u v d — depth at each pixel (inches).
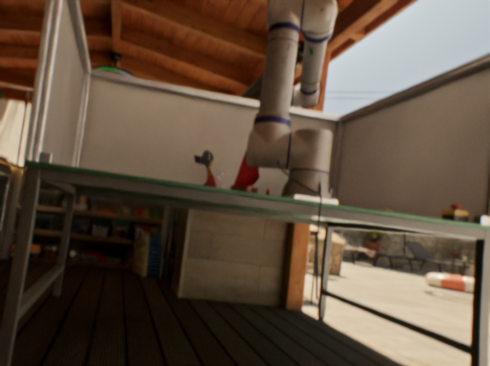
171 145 110.01
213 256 122.38
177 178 109.96
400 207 91.48
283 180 116.25
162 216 171.54
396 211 92.56
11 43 194.97
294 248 123.43
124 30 175.68
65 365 59.86
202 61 181.99
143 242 152.09
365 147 107.49
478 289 68.46
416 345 100.39
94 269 155.54
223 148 112.99
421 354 92.57
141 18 165.32
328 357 80.11
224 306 115.34
